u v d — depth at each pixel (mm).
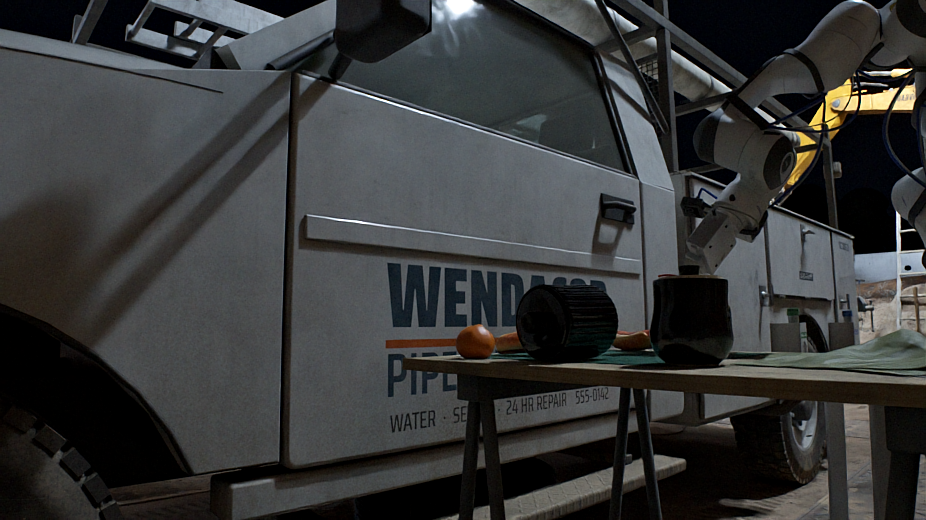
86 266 876
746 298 2494
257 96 1094
